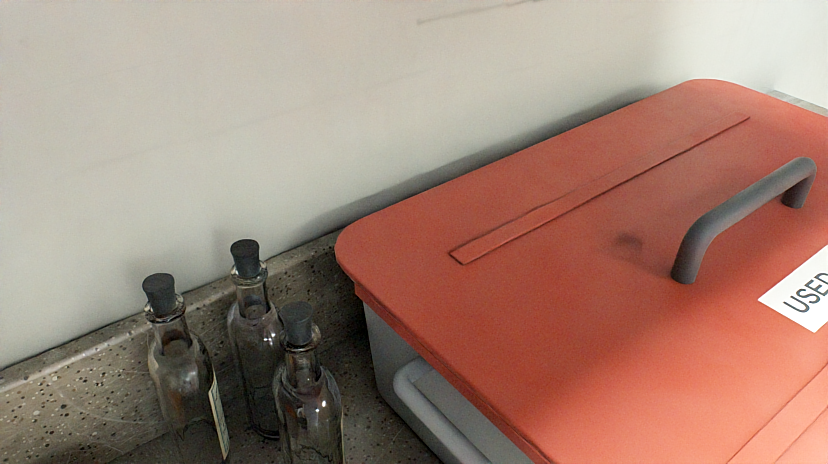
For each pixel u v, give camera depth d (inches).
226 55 13.32
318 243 16.99
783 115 20.72
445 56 17.04
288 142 15.30
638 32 21.89
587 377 12.08
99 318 14.46
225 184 14.79
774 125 20.17
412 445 16.38
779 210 16.51
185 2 12.31
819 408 11.53
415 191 18.86
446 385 13.76
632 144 19.04
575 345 12.70
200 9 12.55
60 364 13.66
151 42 12.28
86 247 13.46
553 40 19.40
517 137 20.59
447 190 16.93
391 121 16.98
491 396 11.68
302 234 16.97
